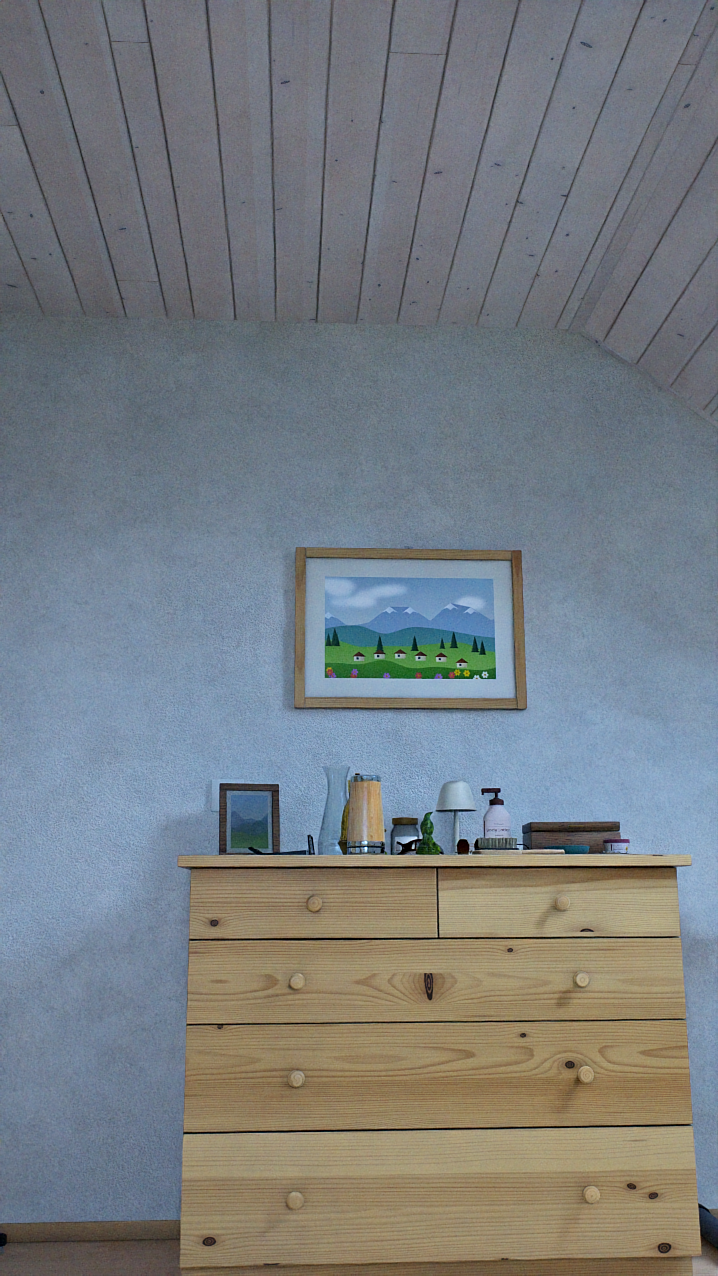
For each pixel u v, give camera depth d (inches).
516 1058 94.18
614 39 86.65
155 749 117.27
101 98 92.82
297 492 124.38
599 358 130.15
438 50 87.71
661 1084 94.42
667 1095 94.26
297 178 103.22
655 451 128.01
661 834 118.49
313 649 120.04
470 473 126.09
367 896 96.35
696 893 117.36
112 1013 111.34
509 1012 94.96
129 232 111.47
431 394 127.90
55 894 113.50
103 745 117.04
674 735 120.91
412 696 119.57
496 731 119.84
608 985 95.93
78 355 126.37
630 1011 95.57
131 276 119.33
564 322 129.20
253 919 95.37
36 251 114.67
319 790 117.36
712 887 117.59
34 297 123.42
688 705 121.73
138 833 115.30
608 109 94.34
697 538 126.01
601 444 127.81
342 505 124.36
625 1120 93.62
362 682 119.58
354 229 111.11
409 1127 92.50
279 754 117.93
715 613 124.20
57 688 118.05
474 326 130.03
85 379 125.80
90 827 115.14
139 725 117.72
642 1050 94.93
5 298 123.60
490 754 119.27
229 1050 92.97
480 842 100.23
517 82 91.18
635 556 125.10
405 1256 90.35
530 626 122.61
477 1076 93.68
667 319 119.05
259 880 96.11
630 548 125.27
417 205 107.35
